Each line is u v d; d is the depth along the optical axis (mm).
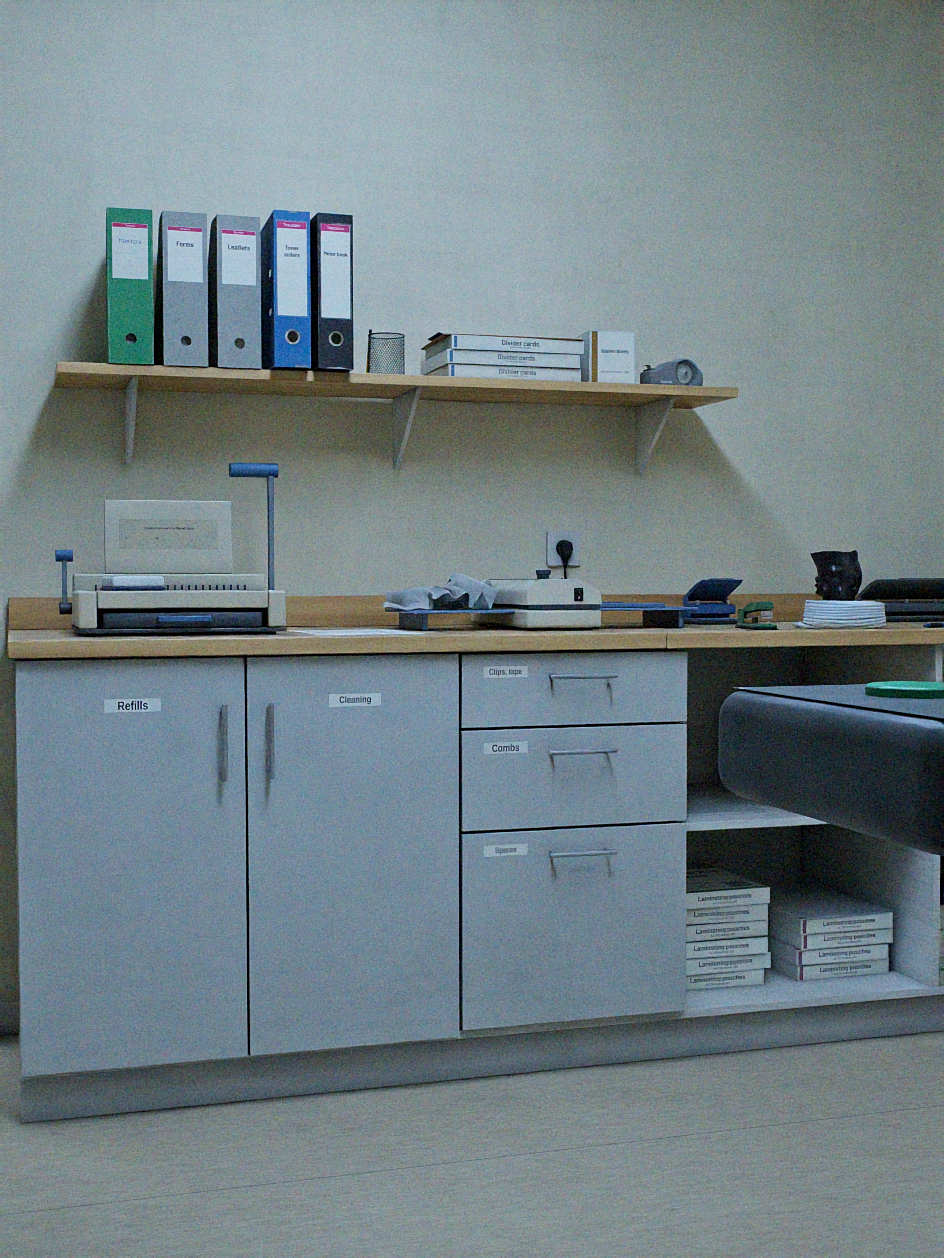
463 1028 2927
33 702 2671
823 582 3617
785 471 3780
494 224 3536
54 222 3254
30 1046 2694
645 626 3388
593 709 2977
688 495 3707
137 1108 2803
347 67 3422
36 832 2682
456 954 2916
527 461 3584
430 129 3483
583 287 3606
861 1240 2251
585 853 2947
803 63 3747
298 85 3392
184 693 2746
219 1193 2429
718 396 3431
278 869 2809
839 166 3788
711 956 3226
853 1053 3141
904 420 3871
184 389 3288
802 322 3776
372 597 3460
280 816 2806
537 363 3314
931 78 3852
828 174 3780
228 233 3094
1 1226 2306
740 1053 3143
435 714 2884
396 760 2866
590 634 2947
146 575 3076
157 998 2755
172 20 3307
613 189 3618
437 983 2908
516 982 2954
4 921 3285
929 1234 2272
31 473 3262
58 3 3238
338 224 3120
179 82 3317
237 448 3387
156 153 3309
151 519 3105
